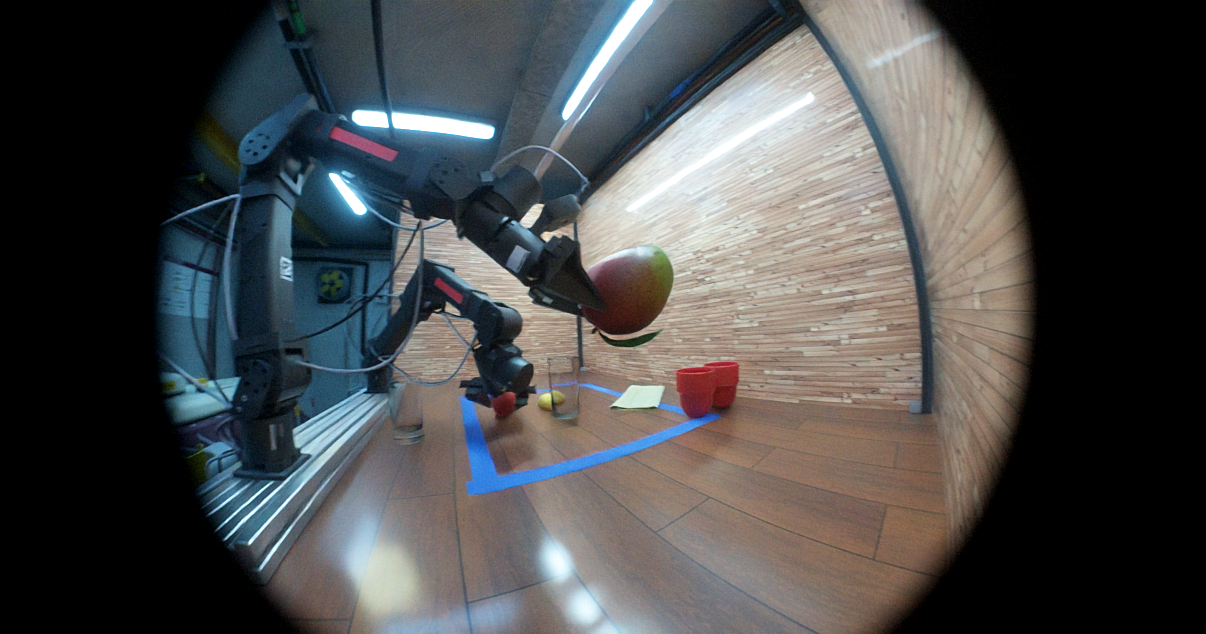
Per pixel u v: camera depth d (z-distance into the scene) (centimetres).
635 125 107.8
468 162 124.1
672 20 56.8
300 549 10.3
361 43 47.0
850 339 39.6
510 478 30.3
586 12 49.0
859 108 32.2
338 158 22.2
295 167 20.5
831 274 43.4
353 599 8.5
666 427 47.5
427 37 53.8
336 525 14.9
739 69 56.6
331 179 107.2
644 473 31.0
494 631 9.3
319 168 95.3
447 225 115.4
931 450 16.5
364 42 47.2
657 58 71.9
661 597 12.2
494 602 11.7
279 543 8.9
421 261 31.8
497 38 60.4
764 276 57.5
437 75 69.2
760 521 17.9
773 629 7.6
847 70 31.1
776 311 54.6
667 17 55.9
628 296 30.3
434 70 66.7
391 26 45.9
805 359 47.9
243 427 13.0
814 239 46.3
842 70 33.0
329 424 31.3
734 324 64.9
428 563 14.1
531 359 128.6
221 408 46.4
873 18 7.5
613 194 117.0
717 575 13.2
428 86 72.7
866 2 6.9
